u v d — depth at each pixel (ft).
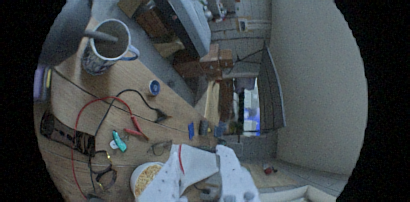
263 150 8.181
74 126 0.311
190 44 4.216
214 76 11.519
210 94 13.865
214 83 15.975
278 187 1.768
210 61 5.448
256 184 2.269
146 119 1.010
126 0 1.866
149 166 0.773
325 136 1.843
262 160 7.037
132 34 3.187
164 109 1.281
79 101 0.366
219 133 3.661
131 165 0.751
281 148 6.613
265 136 8.471
